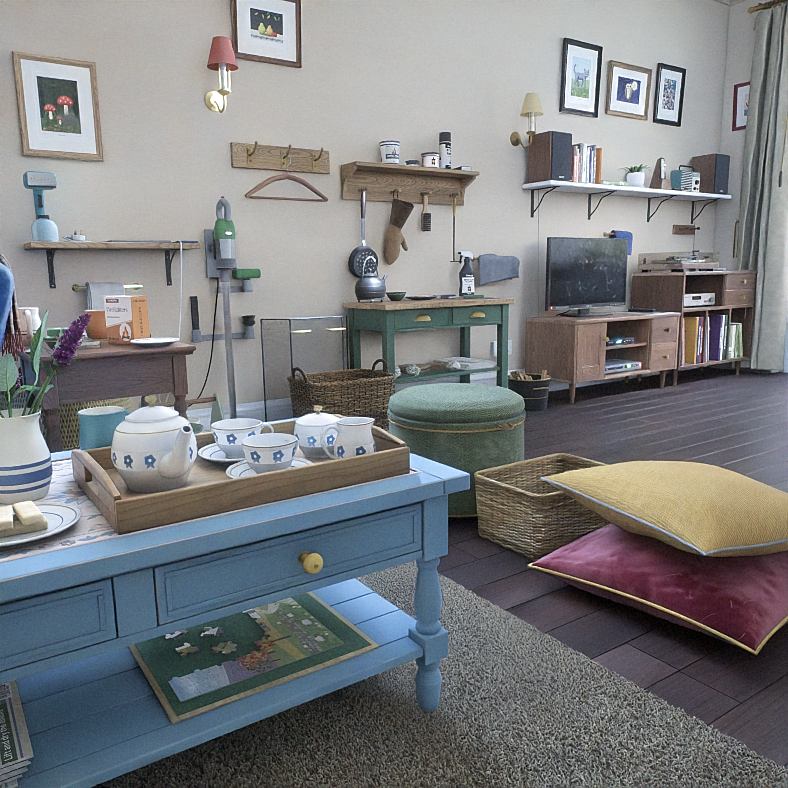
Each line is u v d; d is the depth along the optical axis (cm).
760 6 477.5
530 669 135.3
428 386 237.9
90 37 278.7
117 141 289.7
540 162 406.1
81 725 100.2
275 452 108.2
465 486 115.9
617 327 456.3
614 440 321.6
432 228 386.2
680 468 167.5
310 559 99.9
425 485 111.0
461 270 390.7
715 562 152.4
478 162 397.6
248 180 323.5
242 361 334.7
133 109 291.4
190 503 96.6
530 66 409.0
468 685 131.3
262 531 95.8
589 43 428.3
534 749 113.3
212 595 95.8
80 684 110.4
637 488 160.0
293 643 120.1
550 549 189.6
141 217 299.4
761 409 385.2
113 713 102.8
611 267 440.3
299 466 106.3
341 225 354.1
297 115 332.4
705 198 497.2
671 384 473.0
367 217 362.0
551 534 201.1
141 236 300.5
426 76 369.8
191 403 293.3
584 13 427.0
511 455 216.8
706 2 490.9
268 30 317.3
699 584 147.2
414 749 114.6
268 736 117.7
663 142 486.5
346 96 345.4
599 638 149.5
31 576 79.9
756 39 477.8
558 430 343.7
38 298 281.7
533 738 116.3
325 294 354.7
